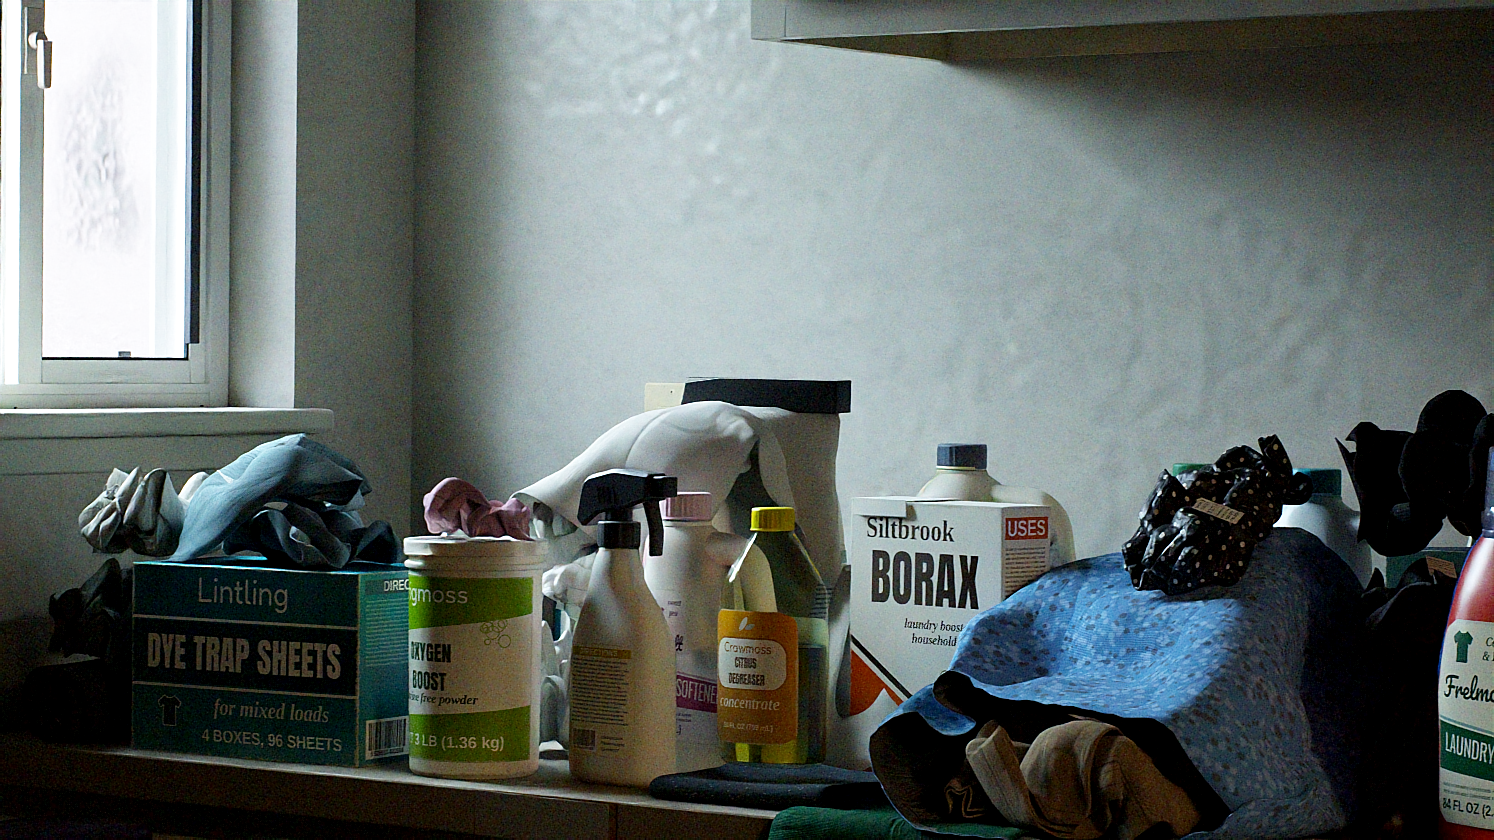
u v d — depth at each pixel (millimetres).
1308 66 3446
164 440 3729
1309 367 3448
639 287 3875
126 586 3532
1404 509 2960
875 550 3182
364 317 3983
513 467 3969
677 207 3847
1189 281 3517
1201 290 3510
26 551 3600
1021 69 3617
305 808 3251
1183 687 2853
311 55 3908
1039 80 3606
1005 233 3628
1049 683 2940
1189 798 2832
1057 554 3386
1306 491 3067
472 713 3200
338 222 3947
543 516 3413
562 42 3928
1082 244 3581
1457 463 2974
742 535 3514
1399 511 2964
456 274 4010
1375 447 3019
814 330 3754
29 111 3719
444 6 4016
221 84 3930
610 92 3893
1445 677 2762
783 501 3368
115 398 3815
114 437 3675
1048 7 3241
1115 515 3563
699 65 3830
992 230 3637
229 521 3367
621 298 3888
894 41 3578
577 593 3374
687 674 3242
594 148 3906
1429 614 2875
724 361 3815
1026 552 3108
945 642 3128
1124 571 3044
